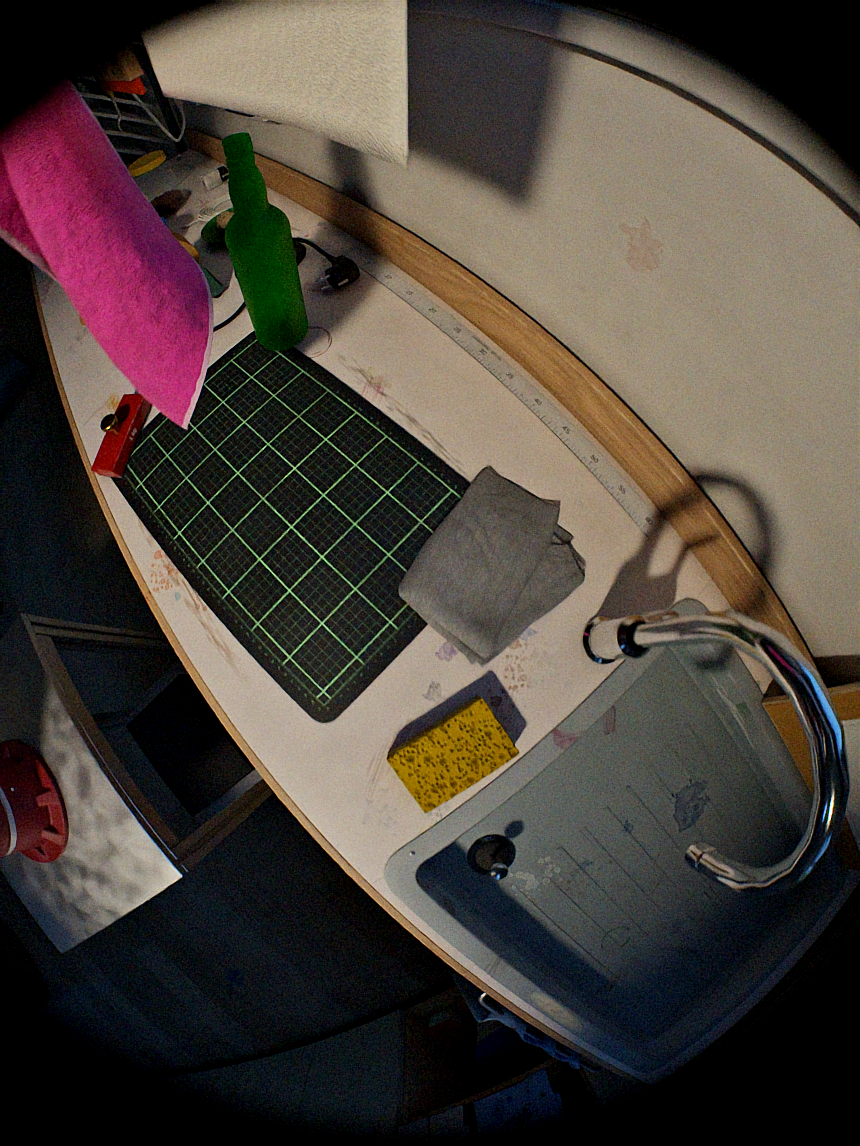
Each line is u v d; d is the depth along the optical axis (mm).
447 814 391
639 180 220
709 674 450
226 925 1056
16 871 386
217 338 526
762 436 297
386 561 449
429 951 1045
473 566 429
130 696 1249
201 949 1020
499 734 380
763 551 373
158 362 222
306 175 560
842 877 321
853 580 269
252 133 544
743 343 256
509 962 342
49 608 1316
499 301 451
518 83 209
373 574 446
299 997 981
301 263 560
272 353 513
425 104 291
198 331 226
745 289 220
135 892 398
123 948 990
